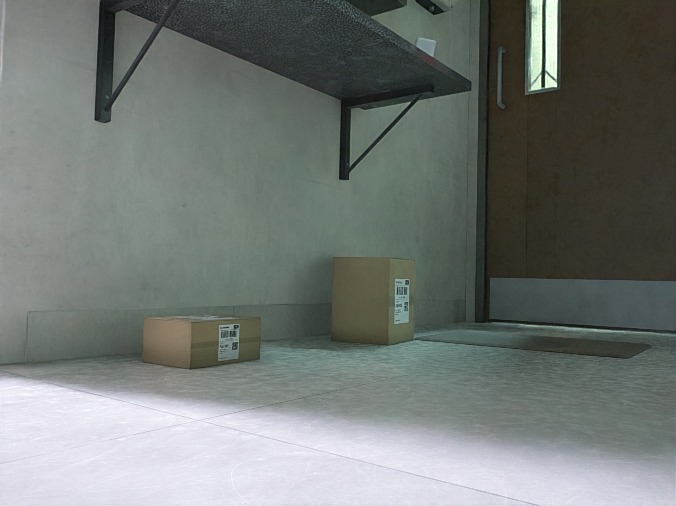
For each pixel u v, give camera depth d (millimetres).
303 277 1812
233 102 1591
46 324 1185
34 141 1175
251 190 1641
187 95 1471
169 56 1429
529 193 2543
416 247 2350
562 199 2458
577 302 2401
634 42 2322
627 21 2341
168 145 1425
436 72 1675
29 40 1168
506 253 2591
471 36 2744
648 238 2258
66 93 1227
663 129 2246
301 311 1794
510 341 1751
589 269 2380
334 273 1722
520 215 2562
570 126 2454
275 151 1718
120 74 1325
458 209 2644
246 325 1259
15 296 1144
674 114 2226
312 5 1283
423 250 2394
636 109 2306
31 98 1171
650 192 2262
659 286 2226
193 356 1136
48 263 1195
